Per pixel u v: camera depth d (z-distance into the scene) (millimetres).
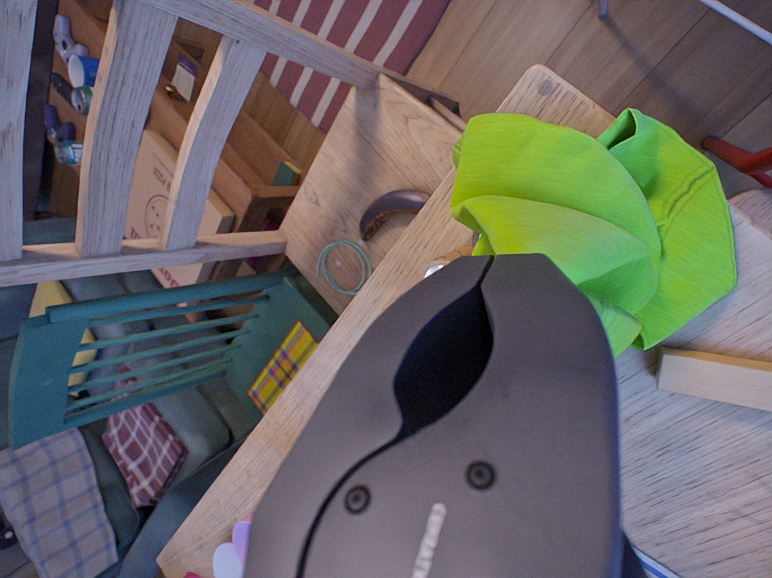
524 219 174
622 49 814
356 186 695
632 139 220
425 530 63
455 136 584
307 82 1227
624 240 191
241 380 1009
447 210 309
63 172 2238
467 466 70
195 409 1306
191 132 516
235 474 566
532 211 180
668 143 227
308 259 794
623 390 272
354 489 73
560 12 855
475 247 226
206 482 1181
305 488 77
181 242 625
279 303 868
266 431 502
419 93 792
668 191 226
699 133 780
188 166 543
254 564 68
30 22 336
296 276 881
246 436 1381
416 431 93
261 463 524
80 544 1321
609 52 826
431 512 65
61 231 1521
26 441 711
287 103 1297
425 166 619
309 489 76
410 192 612
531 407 74
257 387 978
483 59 956
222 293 735
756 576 255
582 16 836
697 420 253
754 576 256
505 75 939
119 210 521
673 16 762
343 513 70
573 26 848
